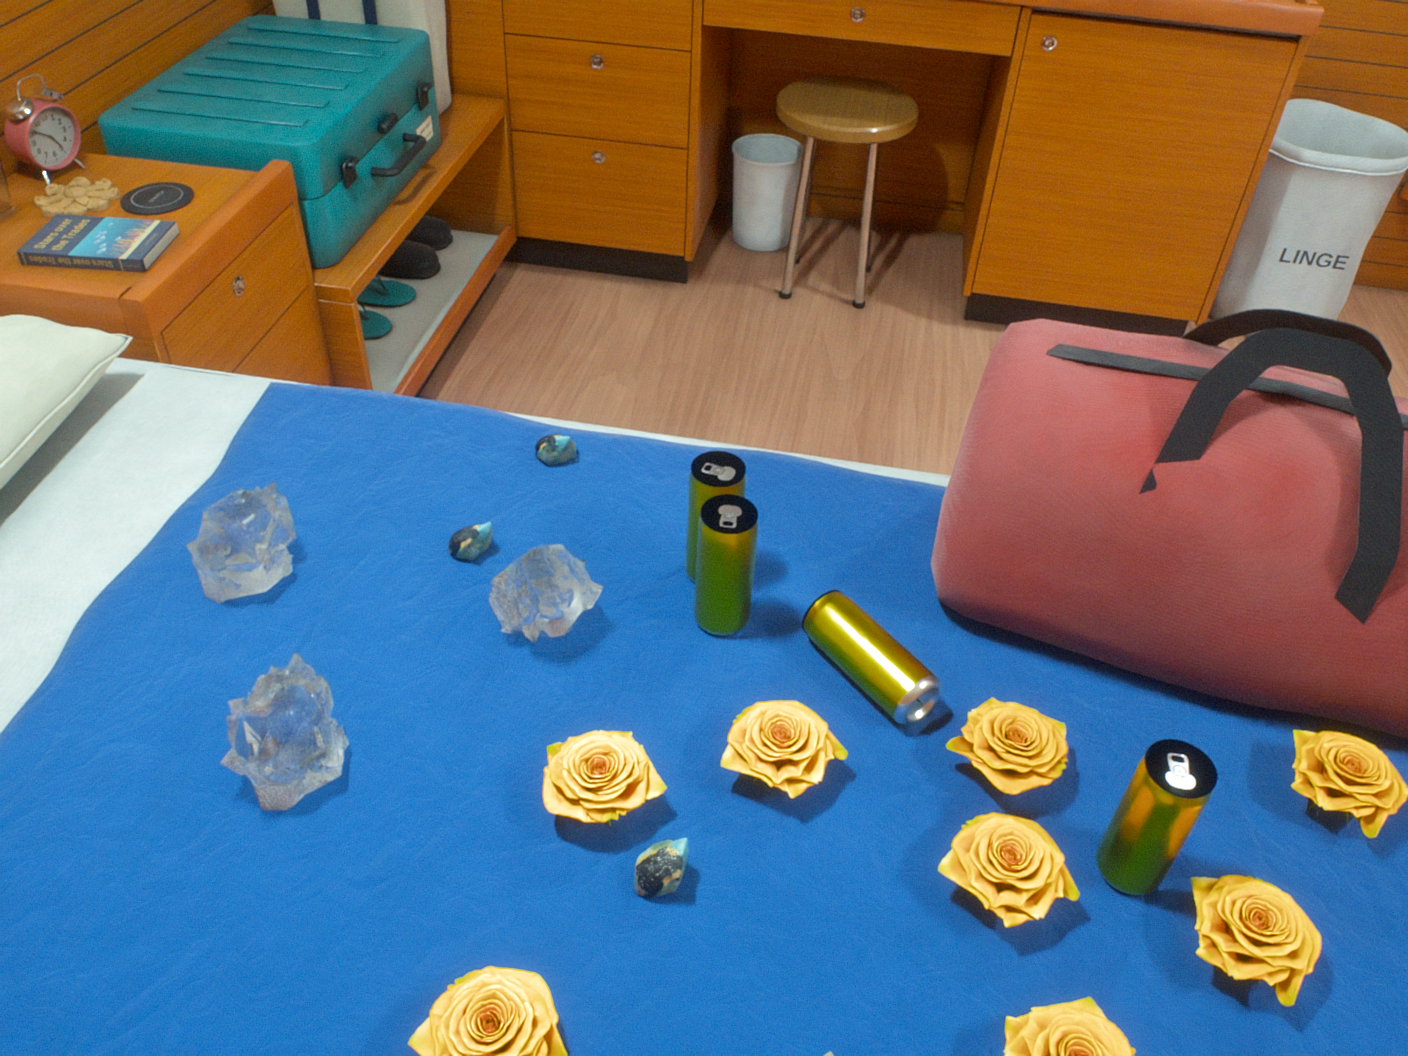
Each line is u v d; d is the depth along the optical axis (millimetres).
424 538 1162
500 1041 735
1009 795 952
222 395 1344
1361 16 2495
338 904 857
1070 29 2188
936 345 2604
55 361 1222
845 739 990
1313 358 905
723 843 909
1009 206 2440
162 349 1489
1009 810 941
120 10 1919
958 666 1058
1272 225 2508
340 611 1083
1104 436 952
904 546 1178
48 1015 785
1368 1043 801
